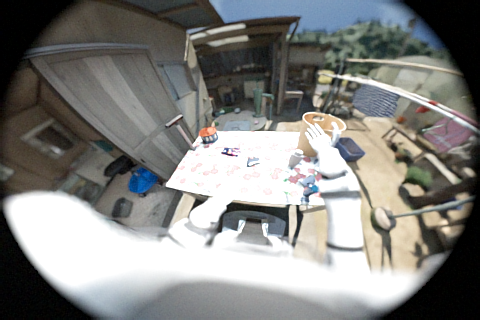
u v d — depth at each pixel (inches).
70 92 10.12
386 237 20.55
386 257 15.25
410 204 24.23
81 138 51.20
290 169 24.61
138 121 29.46
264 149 31.01
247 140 35.22
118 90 20.81
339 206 7.48
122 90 21.95
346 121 88.10
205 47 102.67
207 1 17.35
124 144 25.16
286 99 105.86
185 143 57.56
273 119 103.64
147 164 33.56
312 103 131.03
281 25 42.49
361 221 29.42
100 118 18.00
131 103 25.83
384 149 53.83
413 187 28.89
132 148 28.14
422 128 51.17
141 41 21.69
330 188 9.17
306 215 38.28
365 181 42.04
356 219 6.06
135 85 25.53
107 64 15.34
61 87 8.21
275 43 73.44
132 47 19.11
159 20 23.36
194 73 60.10
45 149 27.58
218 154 31.99
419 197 21.45
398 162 42.46
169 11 20.29
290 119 100.27
